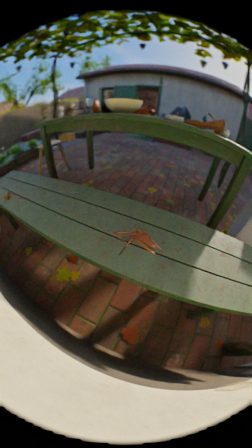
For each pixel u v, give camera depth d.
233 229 0.811
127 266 0.336
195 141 0.525
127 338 0.514
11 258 0.741
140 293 0.690
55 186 0.577
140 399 0.088
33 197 0.516
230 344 0.373
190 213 1.183
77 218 0.440
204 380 0.182
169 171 1.802
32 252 0.802
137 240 0.394
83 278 0.728
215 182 1.784
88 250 0.360
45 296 0.620
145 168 1.790
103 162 1.857
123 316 0.599
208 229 0.443
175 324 0.565
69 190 0.554
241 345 0.288
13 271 0.680
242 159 0.449
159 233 0.417
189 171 1.916
